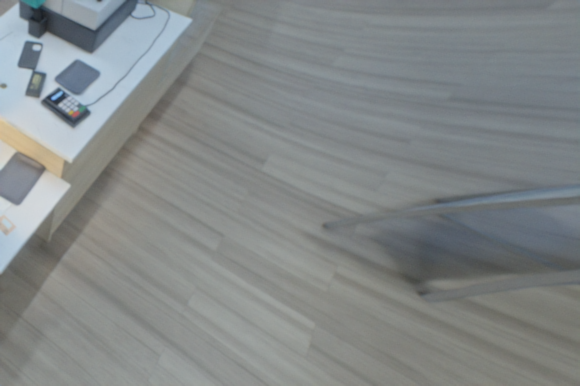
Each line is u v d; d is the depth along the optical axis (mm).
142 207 2167
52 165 1388
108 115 1372
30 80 1437
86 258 2007
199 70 2745
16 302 1888
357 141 2404
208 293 1916
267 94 2617
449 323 1914
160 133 2447
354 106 2544
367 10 2983
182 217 2135
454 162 2323
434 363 1835
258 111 2540
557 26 2755
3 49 1557
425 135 2416
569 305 1991
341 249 2052
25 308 1873
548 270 2055
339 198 2204
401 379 1794
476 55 2696
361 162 2327
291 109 2545
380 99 2565
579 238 2132
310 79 2678
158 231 2090
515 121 2447
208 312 1869
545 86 2552
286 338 1825
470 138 2399
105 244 2048
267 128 2465
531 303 1983
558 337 1929
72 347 1783
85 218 2129
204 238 2069
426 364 1830
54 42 1579
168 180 2262
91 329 1824
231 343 1802
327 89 2626
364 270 2002
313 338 1833
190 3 1614
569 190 1846
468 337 1895
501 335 1912
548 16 2798
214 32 2957
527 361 1877
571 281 1686
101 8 1396
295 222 2124
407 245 2078
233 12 3073
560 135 2396
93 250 2030
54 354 1767
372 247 2064
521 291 2004
